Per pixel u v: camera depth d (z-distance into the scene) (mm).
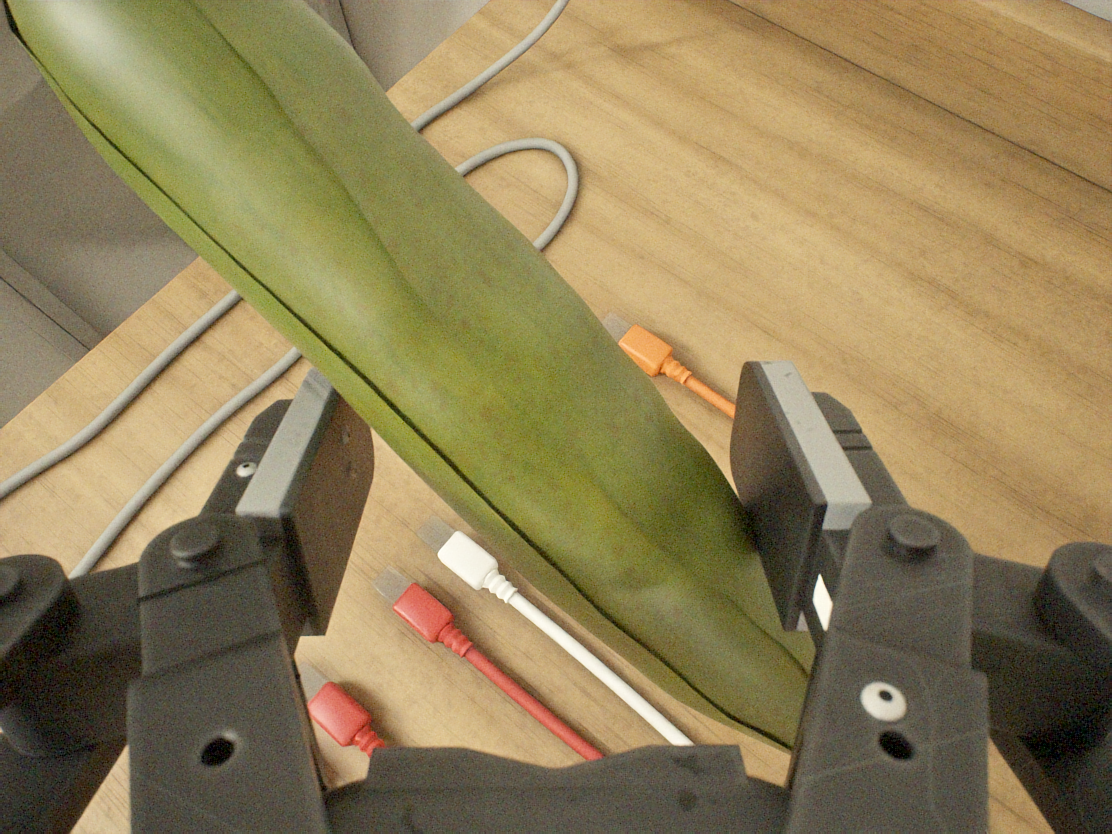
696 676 111
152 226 766
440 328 94
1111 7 353
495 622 304
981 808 52
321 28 93
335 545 106
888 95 404
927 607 73
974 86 378
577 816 58
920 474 323
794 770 70
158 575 78
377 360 95
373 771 62
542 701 292
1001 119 381
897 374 341
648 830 57
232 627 72
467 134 401
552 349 97
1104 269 359
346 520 111
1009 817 273
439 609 295
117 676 80
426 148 98
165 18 84
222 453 335
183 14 84
